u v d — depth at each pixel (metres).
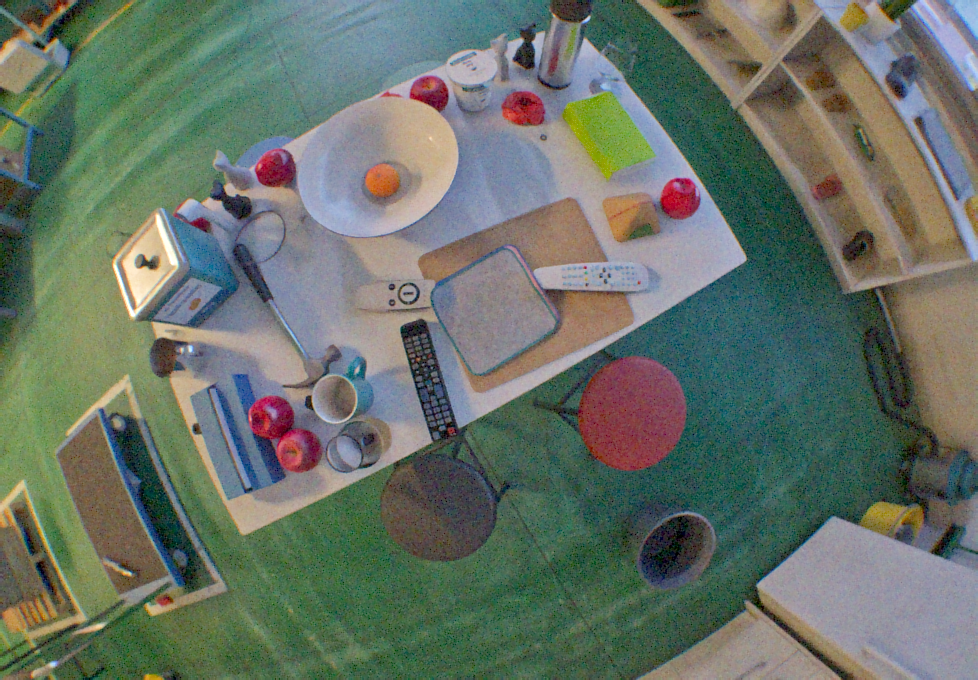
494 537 1.352
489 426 1.382
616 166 0.640
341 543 1.343
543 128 0.691
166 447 1.358
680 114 1.484
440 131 0.617
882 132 1.008
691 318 1.416
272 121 1.466
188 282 0.529
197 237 0.585
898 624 0.618
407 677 1.298
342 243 0.671
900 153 0.974
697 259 0.675
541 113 0.674
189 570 1.316
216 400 0.592
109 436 1.184
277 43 1.505
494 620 1.325
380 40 1.501
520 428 1.382
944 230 0.919
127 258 0.493
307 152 0.590
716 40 1.435
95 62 1.533
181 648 1.274
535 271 0.647
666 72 1.502
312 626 1.311
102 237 1.426
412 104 0.601
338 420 0.570
